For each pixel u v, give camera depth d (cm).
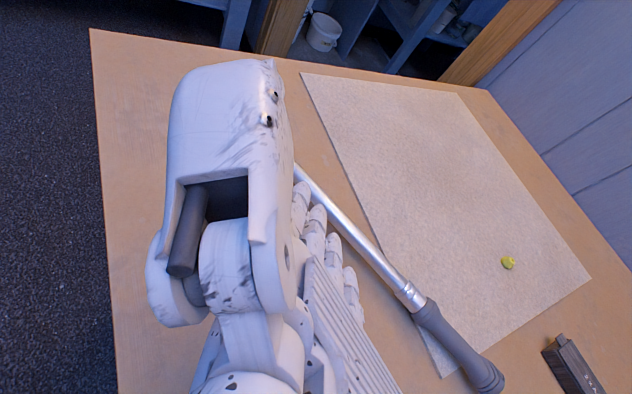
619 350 38.1
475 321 30.2
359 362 7.3
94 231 99.6
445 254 33.4
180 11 177.3
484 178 45.6
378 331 25.6
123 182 23.2
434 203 37.3
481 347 28.8
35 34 128.9
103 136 24.4
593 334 37.5
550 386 30.3
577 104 54.4
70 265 92.2
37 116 111.3
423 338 26.7
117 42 30.1
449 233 35.6
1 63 116.1
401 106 46.5
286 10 144.0
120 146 24.6
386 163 37.5
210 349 6.3
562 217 50.3
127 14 157.9
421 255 31.8
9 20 127.2
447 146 46.0
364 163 35.7
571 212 52.7
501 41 61.9
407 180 37.5
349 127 38.2
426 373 25.4
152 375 18.0
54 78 122.0
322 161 33.4
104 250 98.0
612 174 51.4
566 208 52.7
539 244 42.4
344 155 35.0
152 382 17.8
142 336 18.7
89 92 125.3
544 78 58.2
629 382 35.7
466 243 35.9
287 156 5.7
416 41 192.5
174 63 31.8
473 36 220.1
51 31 133.0
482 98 63.1
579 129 54.5
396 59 200.3
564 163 56.7
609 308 42.0
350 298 16.0
